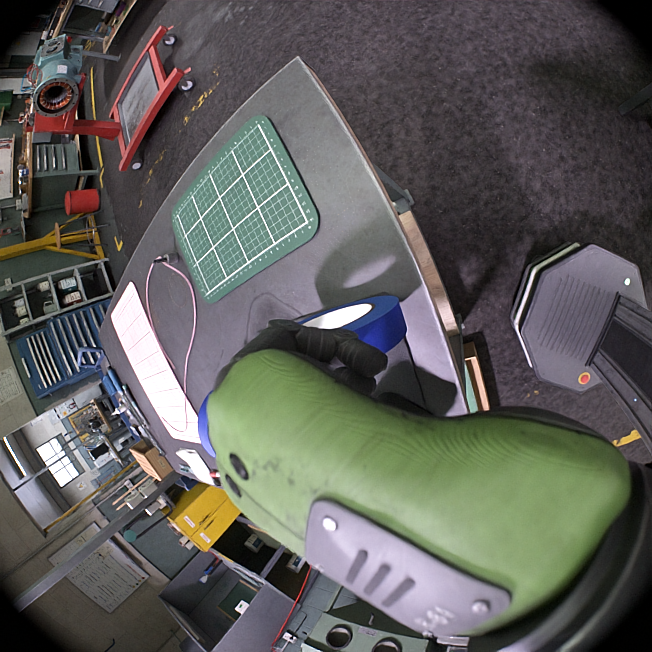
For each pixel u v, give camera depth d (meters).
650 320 0.335
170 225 0.367
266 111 0.232
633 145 0.390
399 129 0.839
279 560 2.507
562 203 0.657
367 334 0.159
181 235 0.354
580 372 0.616
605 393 0.747
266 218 0.277
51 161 1.494
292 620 1.582
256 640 1.202
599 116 0.429
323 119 0.213
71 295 1.981
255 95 0.229
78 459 4.036
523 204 0.737
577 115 0.483
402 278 0.239
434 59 0.646
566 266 0.560
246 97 1.041
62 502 3.204
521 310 0.733
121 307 0.567
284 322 0.113
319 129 0.219
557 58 0.404
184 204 0.330
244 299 0.341
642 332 0.361
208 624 1.469
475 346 1.009
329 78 0.852
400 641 0.861
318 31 0.754
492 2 0.390
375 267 0.247
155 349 0.528
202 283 0.365
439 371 0.253
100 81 1.600
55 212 1.993
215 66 1.026
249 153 0.256
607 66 0.289
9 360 1.354
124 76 1.385
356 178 0.223
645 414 0.285
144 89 1.145
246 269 0.315
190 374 0.488
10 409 1.241
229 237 0.311
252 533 2.769
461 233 0.890
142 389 0.704
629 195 0.484
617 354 0.451
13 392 1.318
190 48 1.028
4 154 1.197
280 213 0.267
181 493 2.490
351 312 0.245
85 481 3.950
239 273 0.323
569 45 0.339
